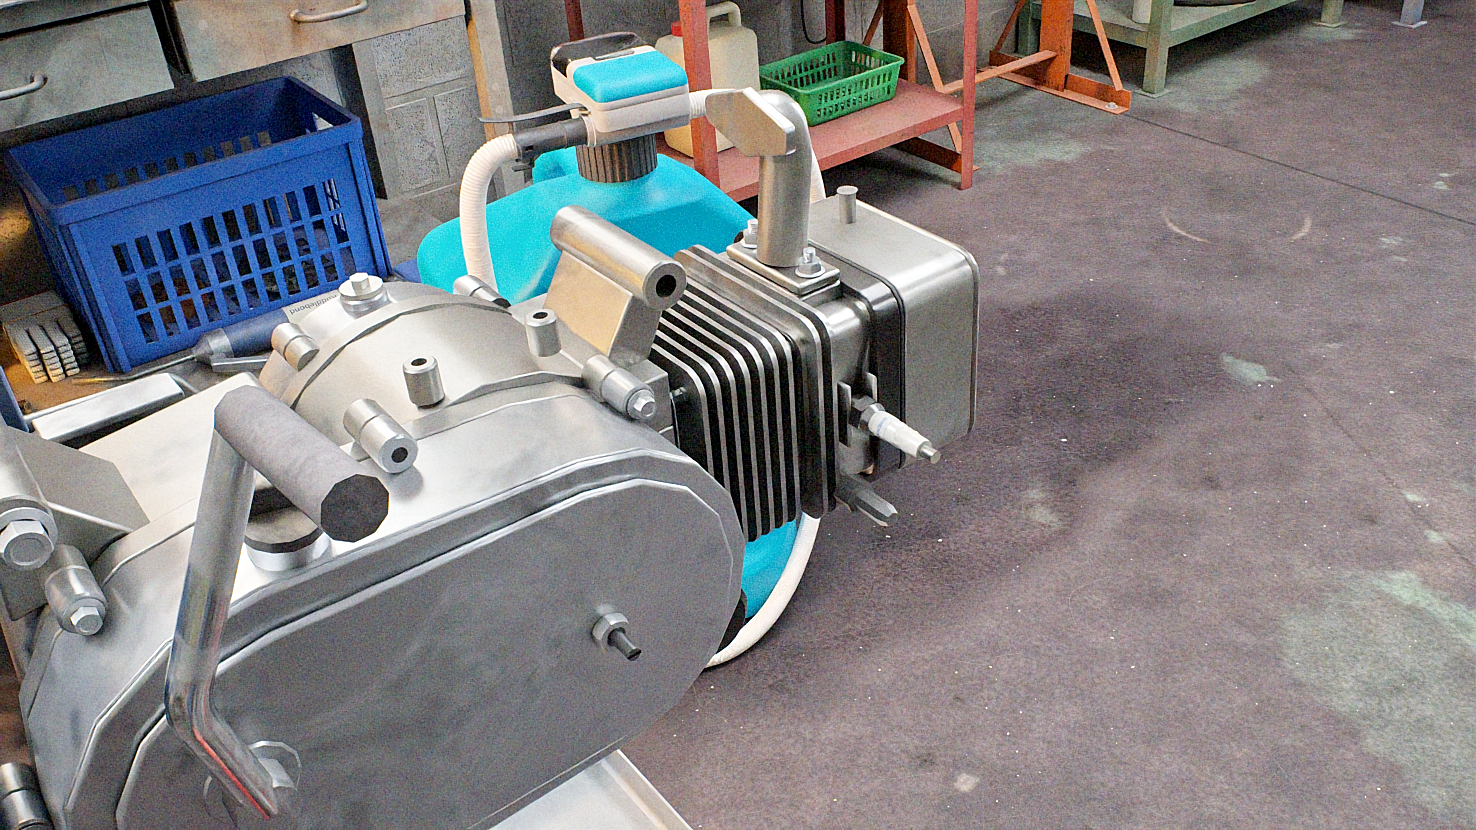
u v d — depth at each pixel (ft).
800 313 2.041
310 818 1.563
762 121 1.933
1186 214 9.549
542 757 1.759
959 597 6.287
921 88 10.144
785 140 1.906
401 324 1.921
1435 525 6.499
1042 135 10.952
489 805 1.736
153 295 7.904
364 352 1.884
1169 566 6.375
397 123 9.244
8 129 5.857
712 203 5.092
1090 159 10.479
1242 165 10.195
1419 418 7.259
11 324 7.509
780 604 6.146
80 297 7.150
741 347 1.971
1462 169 9.878
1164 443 7.219
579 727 1.779
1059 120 11.202
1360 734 5.433
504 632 1.627
